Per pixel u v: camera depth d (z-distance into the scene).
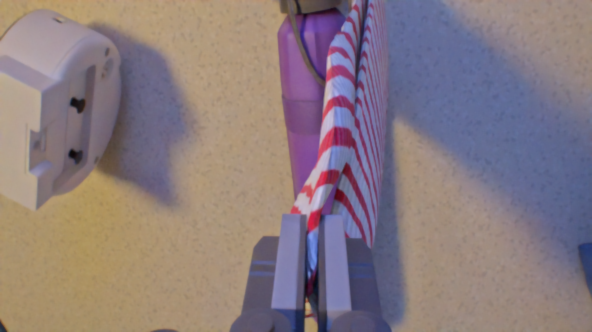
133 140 0.412
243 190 0.405
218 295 0.444
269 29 0.360
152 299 0.461
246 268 0.429
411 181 0.374
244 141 0.391
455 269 0.389
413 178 0.372
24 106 0.298
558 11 0.318
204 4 0.364
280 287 0.105
